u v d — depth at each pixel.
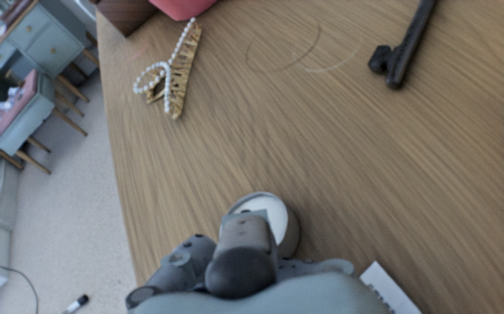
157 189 0.265
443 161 0.164
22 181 2.427
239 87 0.277
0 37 1.971
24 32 1.951
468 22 0.195
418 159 0.172
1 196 2.205
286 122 0.233
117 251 1.475
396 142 0.184
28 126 1.946
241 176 0.229
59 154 2.269
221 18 0.352
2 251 1.969
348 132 0.204
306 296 0.070
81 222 1.726
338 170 0.195
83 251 1.600
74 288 1.502
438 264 0.142
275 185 0.212
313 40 0.261
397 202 0.167
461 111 0.171
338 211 0.182
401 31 0.221
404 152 0.179
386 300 0.145
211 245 0.173
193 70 0.325
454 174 0.158
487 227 0.136
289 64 0.261
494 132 0.155
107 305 1.343
